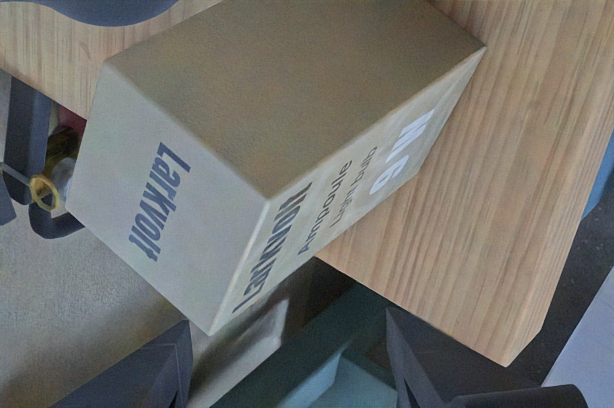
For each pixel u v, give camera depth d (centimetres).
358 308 140.1
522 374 147.0
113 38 49.8
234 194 31.8
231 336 132.6
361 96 35.1
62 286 99.7
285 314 142.2
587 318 51.8
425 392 22.3
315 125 33.5
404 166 40.6
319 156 32.7
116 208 35.2
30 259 94.0
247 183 31.3
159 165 33.1
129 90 32.5
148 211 34.3
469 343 45.3
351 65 35.9
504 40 38.5
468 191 42.1
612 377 52.4
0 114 82.8
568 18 36.7
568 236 42.8
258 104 33.4
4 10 53.4
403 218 44.5
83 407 21.5
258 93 33.7
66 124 77.0
